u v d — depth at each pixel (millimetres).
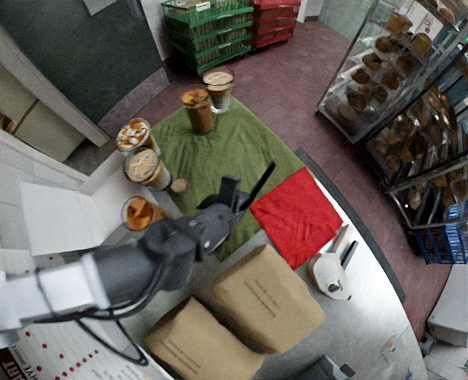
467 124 561
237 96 1642
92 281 106
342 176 1438
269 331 302
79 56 689
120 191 487
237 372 240
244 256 445
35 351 78
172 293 421
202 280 431
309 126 1558
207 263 441
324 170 1451
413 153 908
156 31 1241
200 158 509
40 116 843
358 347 353
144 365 140
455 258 649
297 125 1559
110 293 114
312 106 1621
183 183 456
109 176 495
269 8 1246
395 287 1150
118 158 471
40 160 383
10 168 232
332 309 400
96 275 111
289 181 483
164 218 203
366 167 1460
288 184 482
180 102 1635
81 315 106
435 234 876
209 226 229
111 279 118
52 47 457
